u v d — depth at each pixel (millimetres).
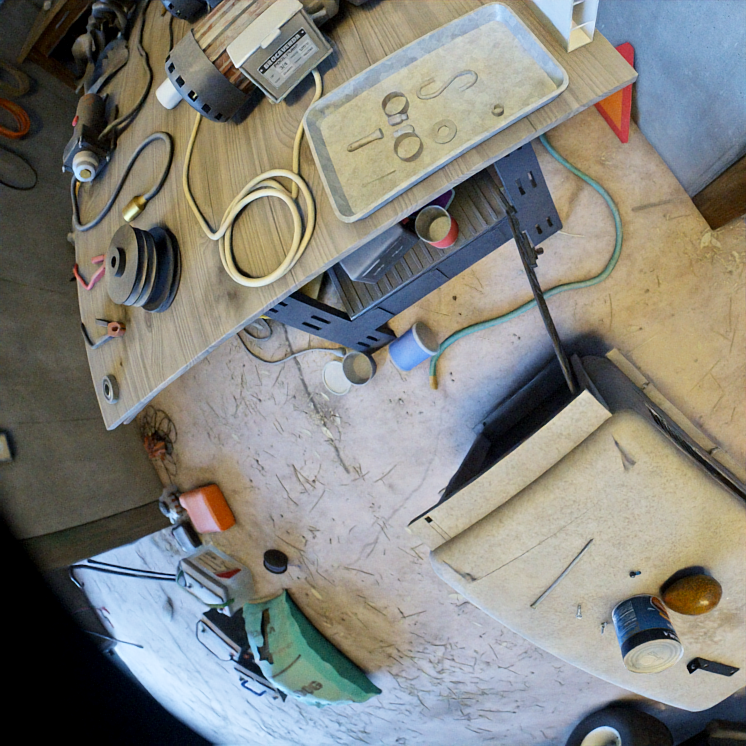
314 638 442
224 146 377
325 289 1035
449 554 357
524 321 1068
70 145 249
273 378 900
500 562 356
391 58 405
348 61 433
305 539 688
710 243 1193
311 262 342
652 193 1238
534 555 365
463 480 607
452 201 935
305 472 798
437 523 391
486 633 634
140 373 245
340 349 955
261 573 563
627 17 999
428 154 392
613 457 433
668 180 1259
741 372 1048
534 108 408
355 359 967
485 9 441
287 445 822
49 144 599
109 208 310
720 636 297
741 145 862
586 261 1145
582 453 441
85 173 276
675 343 1073
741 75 739
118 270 220
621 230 1168
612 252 1161
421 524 386
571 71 447
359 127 397
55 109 650
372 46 444
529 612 320
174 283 299
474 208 929
